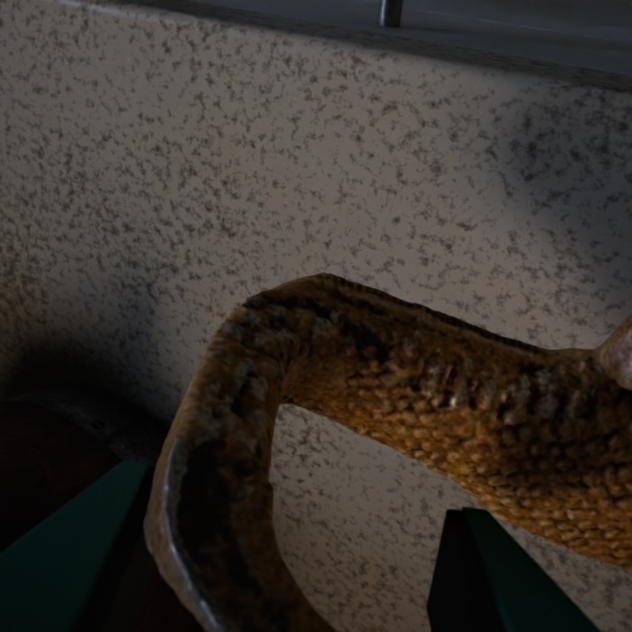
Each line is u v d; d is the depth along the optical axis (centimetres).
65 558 6.9
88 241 24.1
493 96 16.4
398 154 17.9
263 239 20.7
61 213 24.3
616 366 10.4
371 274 19.3
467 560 8.1
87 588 6.5
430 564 21.4
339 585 23.5
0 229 26.1
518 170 16.6
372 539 22.2
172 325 23.5
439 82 16.9
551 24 33.1
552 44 26.4
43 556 6.9
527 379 10.6
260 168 20.0
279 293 10.1
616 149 15.5
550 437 10.5
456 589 8.2
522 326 17.8
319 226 19.7
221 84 19.8
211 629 6.4
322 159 19.0
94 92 22.0
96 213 23.5
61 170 23.7
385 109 17.7
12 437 20.3
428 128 17.4
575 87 15.7
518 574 7.9
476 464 10.8
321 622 6.7
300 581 24.3
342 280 10.7
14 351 28.0
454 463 10.9
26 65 23.0
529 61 17.9
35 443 21.9
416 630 22.5
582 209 16.2
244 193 20.5
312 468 22.5
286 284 10.3
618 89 15.5
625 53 26.1
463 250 17.9
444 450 10.8
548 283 17.1
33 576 6.6
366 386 10.5
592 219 16.2
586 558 18.8
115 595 6.7
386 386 10.4
